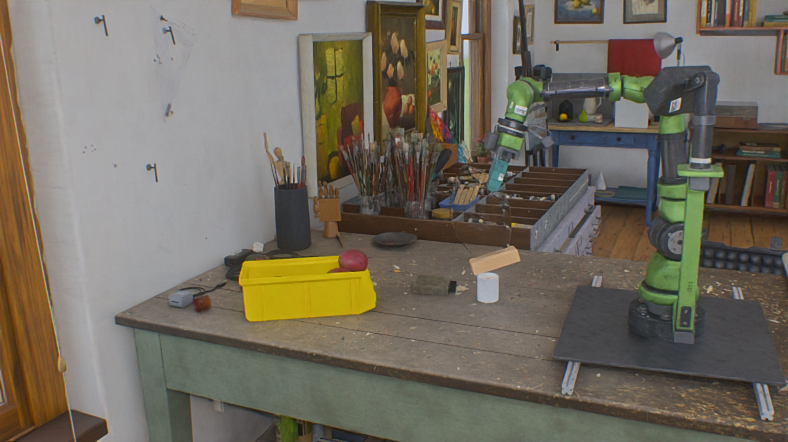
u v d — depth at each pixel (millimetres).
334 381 1639
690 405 1329
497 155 1578
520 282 2019
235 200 2372
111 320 1902
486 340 1647
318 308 1809
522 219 2472
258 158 2472
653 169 5203
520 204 2746
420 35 3563
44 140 1742
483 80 5220
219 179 2285
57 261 1830
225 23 2246
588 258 2211
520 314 1791
